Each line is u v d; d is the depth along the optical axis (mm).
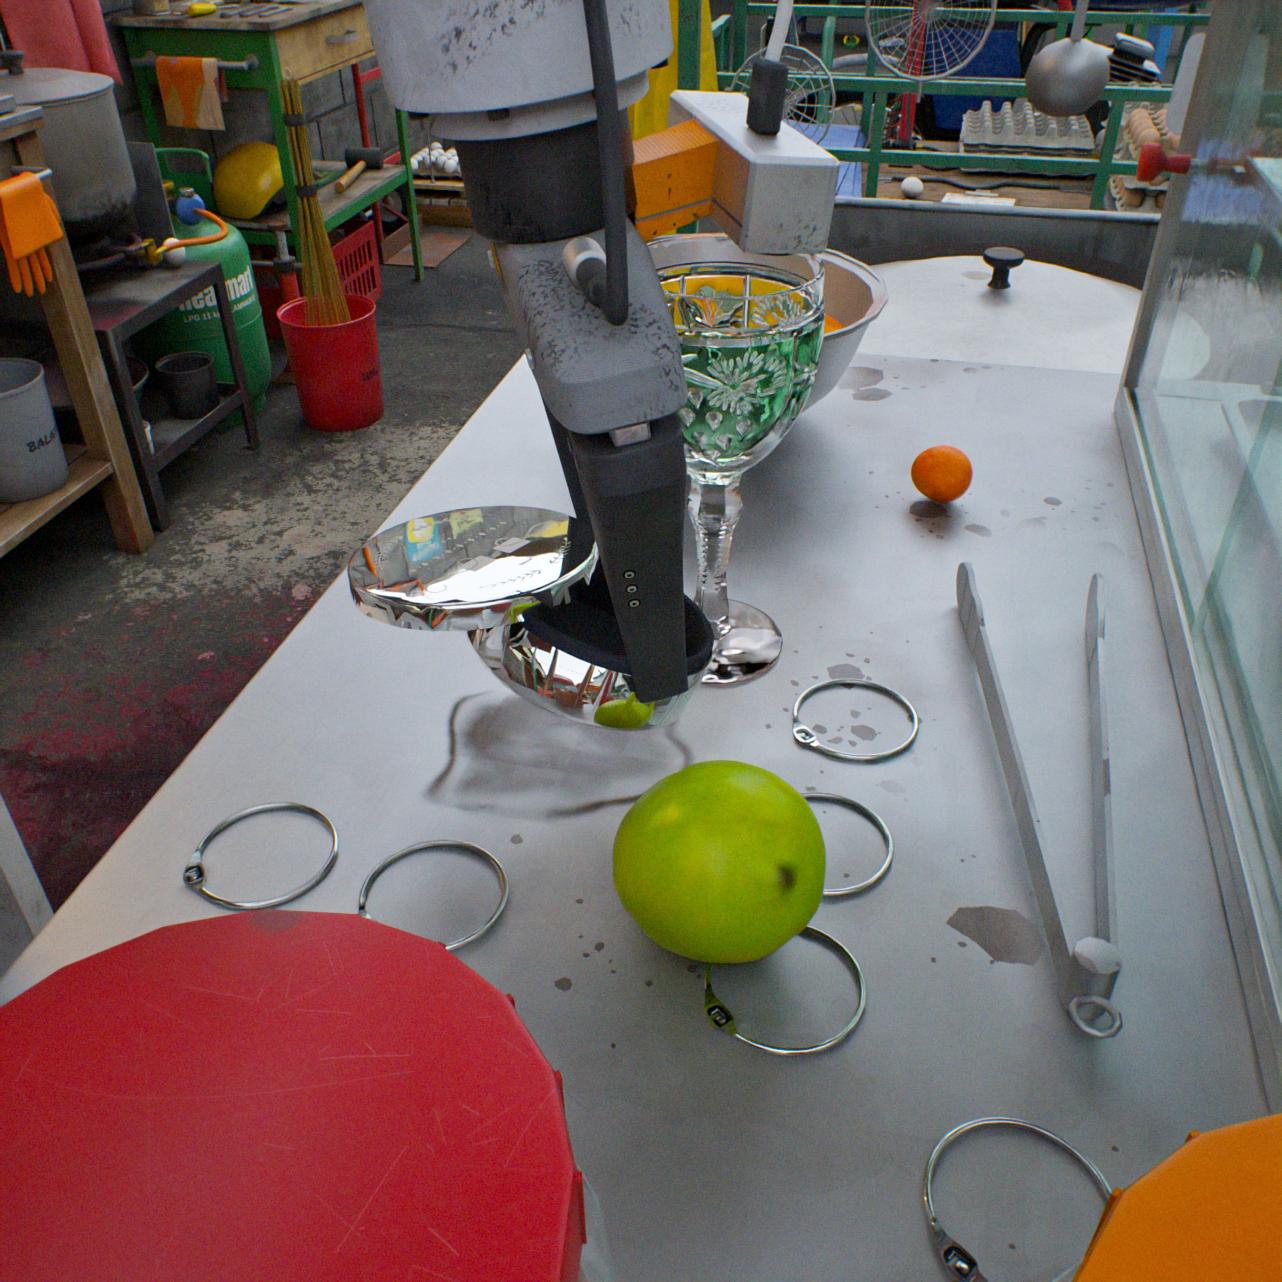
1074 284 995
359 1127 160
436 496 655
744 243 311
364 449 2631
